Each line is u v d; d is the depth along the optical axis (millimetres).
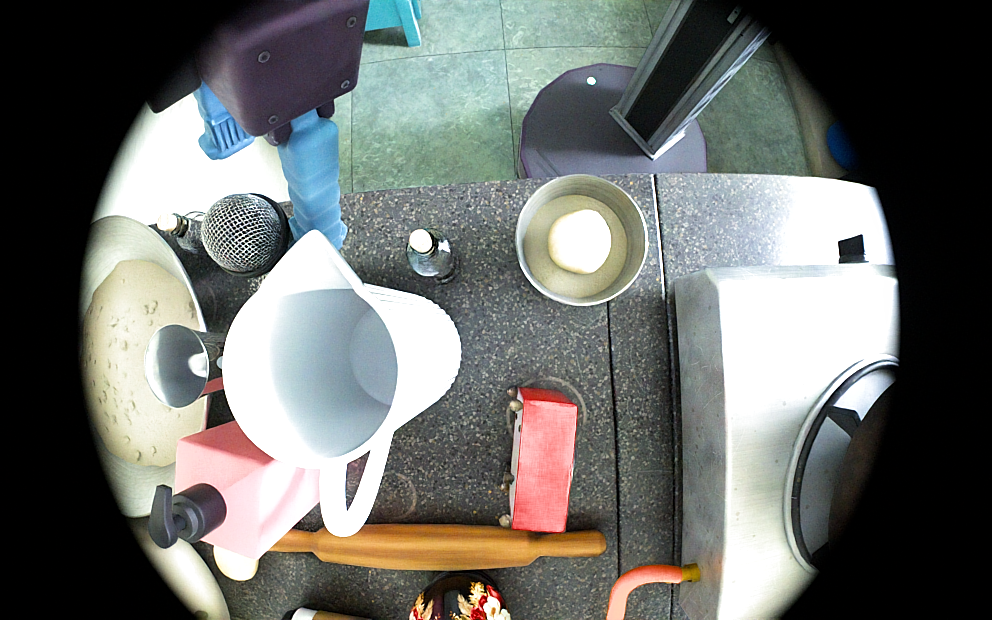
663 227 352
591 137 918
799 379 251
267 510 239
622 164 915
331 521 182
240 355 177
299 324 231
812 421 246
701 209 352
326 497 180
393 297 208
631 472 349
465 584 307
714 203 351
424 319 236
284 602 355
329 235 208
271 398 199
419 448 354
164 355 224
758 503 250
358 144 1195
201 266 363
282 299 188
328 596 354
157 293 347
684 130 912
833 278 253
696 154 911
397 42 1199
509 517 279
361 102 1198
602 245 302
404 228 358
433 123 1190
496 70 1189
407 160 1190
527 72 1186
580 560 349
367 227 359
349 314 306
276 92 100
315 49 96
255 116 102
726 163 1166
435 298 356
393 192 359
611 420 350
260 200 202
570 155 918
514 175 1181
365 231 359
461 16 1196
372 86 1198
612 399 351
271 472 240
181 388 230
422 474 354
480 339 355
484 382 354
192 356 249
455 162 1186
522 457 275
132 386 334
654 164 913
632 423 350
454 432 354
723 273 264
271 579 356
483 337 355
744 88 1168
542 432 275
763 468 250
